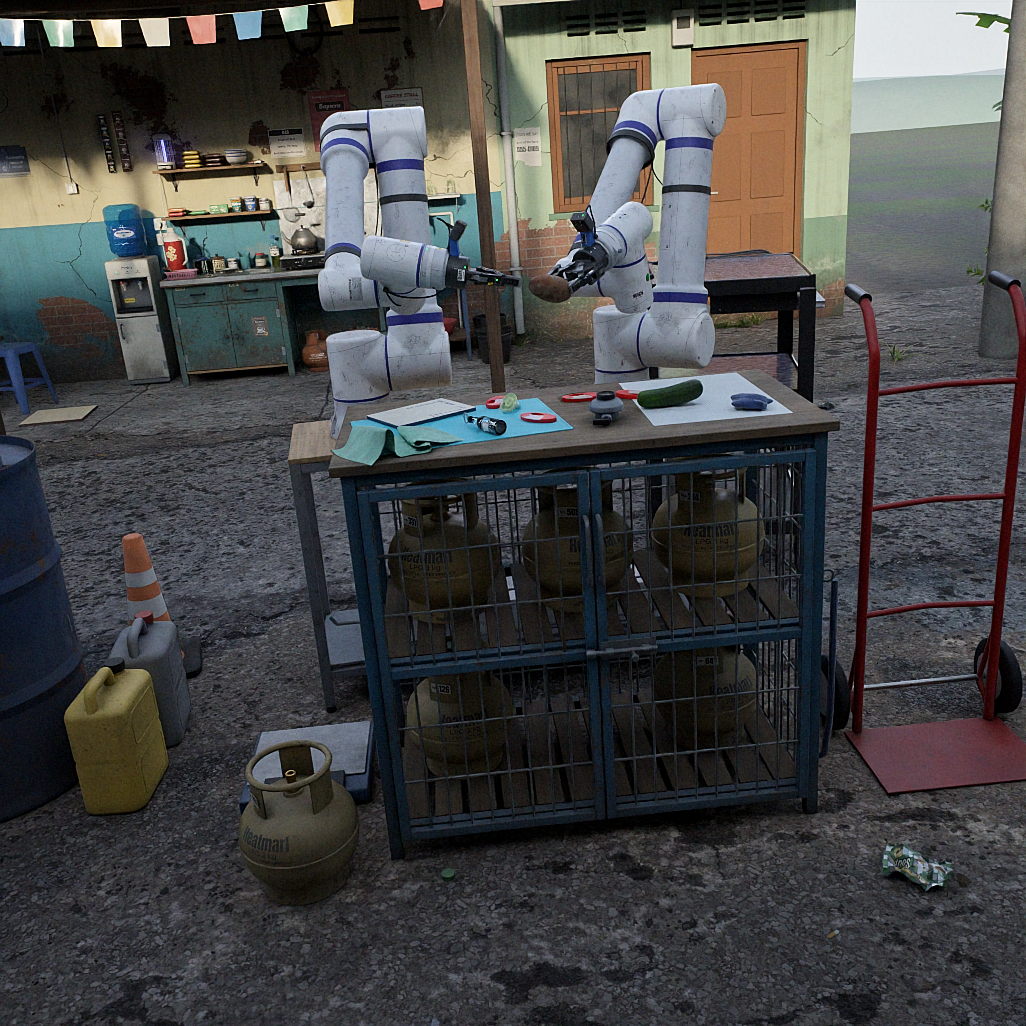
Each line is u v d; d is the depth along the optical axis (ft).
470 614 7.801
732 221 27.008
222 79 24.759
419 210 9.151
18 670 8.444
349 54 24.792
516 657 7.215
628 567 7.776
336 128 8.932
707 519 7.613
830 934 6.723
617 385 8.290
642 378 9.753
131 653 9.148
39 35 24.145
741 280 11.107
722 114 9.163
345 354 9.202
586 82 25.672
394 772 7.422
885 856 7.301
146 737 8.724
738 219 27.003
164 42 17.711
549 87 25.562
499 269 26.707
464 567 7.526
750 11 25.183
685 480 7.638
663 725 8.705
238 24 17.592
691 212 9.145
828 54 25.647
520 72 25.216
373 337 9.256
